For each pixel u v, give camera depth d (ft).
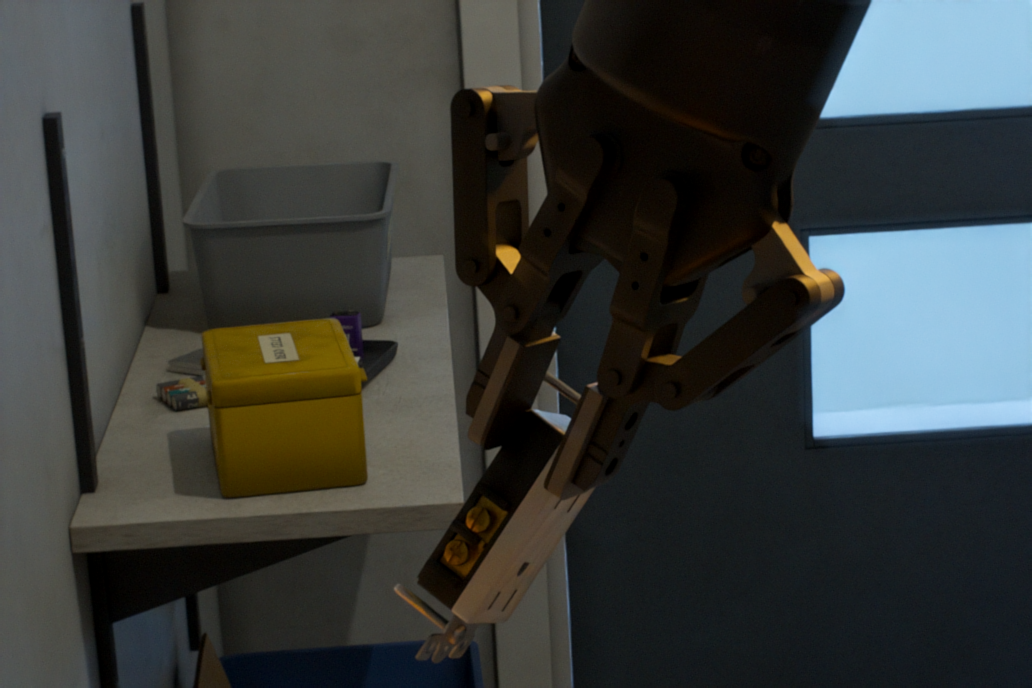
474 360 9.912
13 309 5.622
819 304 2.316
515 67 9.552
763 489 10.189
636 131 2.367
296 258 7.867
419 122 9.650
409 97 9.623
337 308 7.928
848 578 10.310
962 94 9.852
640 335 2.391
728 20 2.220
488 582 2.532
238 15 9.508
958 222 9.945
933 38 9.788
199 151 9.639
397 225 9.753
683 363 2.371
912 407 10.186
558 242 2.405
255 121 9.619
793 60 2.249
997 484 10.232
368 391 7.267
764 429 10.122
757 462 10.158
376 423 6.954
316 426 6.358
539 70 9.616
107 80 7.572
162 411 7.177
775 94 2.260
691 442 10.122
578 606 10.286
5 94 5.693
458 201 2.477
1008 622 10.396
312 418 6.351
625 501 10.175
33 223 5.983
